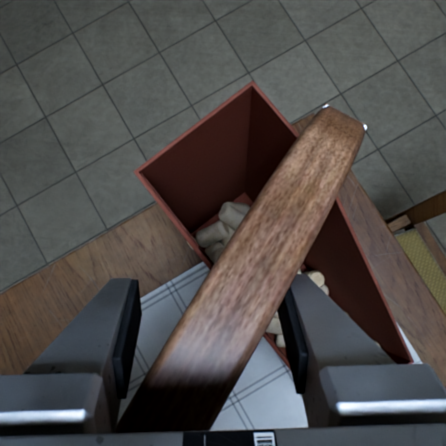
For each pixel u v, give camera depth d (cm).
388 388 8.5
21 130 144.7
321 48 144.0
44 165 142.7
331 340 10.3
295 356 11.0
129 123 143.4
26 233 140.0
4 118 145.5
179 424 11.0
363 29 144.3
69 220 139.9
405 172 137.4
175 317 59.3
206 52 145.5
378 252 59.4
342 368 9.0
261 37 145.4
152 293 59.9
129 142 142.5
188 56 145.6
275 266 12.1
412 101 140.3
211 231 54.5
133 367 58.7
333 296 56.1
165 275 60.2
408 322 58.0
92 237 139.1
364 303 44.0
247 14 146.7
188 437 7.2
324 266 48.6
